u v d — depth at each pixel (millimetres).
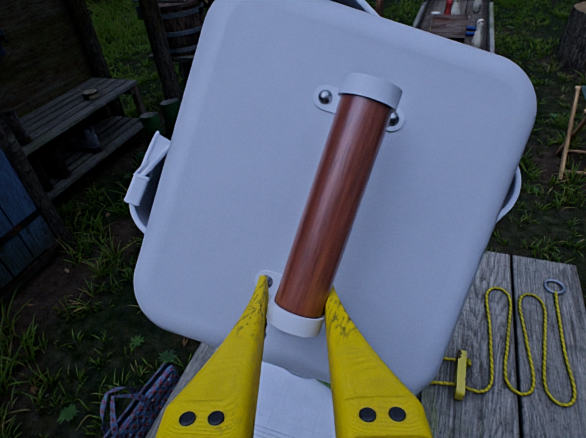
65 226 2158
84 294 1932
